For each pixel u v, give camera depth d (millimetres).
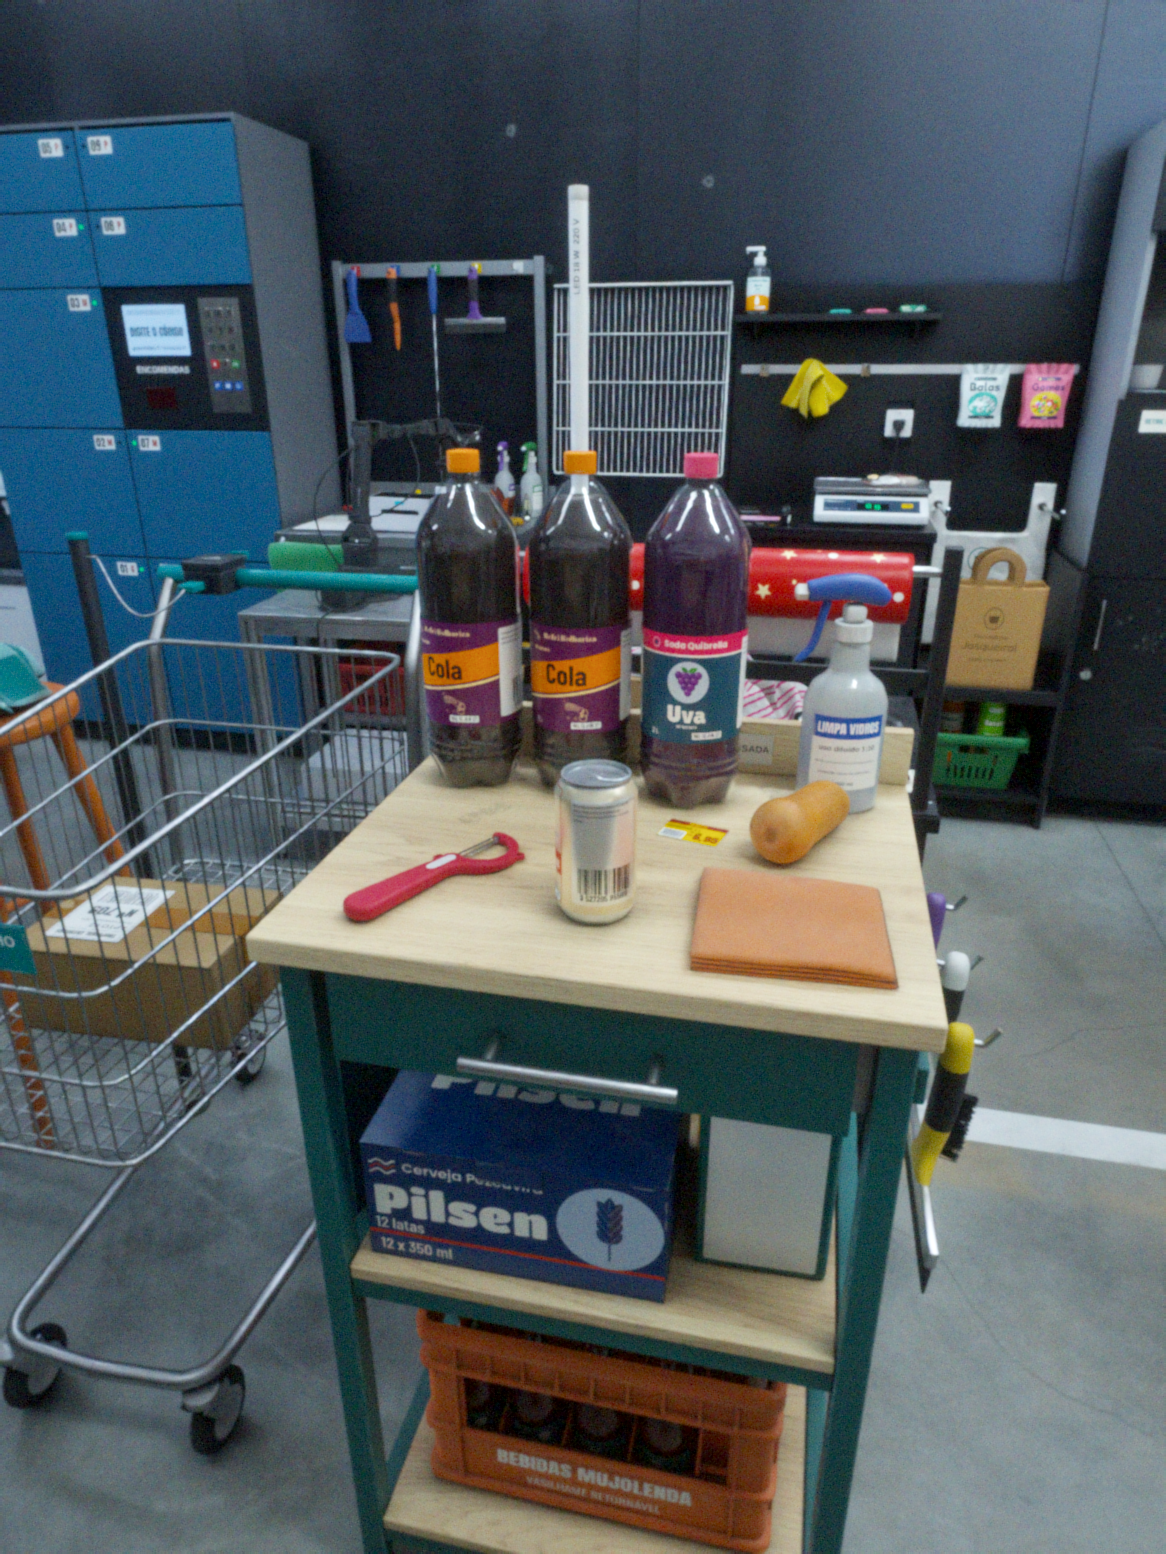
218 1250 1550
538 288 3067
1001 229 2780
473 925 798
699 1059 756
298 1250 1381
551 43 2848
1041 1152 1737
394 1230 935
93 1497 1214
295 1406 1319
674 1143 897
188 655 3368
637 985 721
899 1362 1374
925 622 3182
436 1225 921
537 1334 1038
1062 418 2835
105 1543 1166
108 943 1201
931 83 2689
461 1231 918
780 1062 740
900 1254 1540
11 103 3245
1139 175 2523
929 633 3193
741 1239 917
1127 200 2611
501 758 1033
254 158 2813
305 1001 822
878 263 2877
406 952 762
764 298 2897
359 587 1502
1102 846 2826
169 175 2783
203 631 3320
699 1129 881
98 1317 1442
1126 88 2602
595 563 927
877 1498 1210
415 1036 810
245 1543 1166
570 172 2963
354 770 2711
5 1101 1863
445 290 3168
